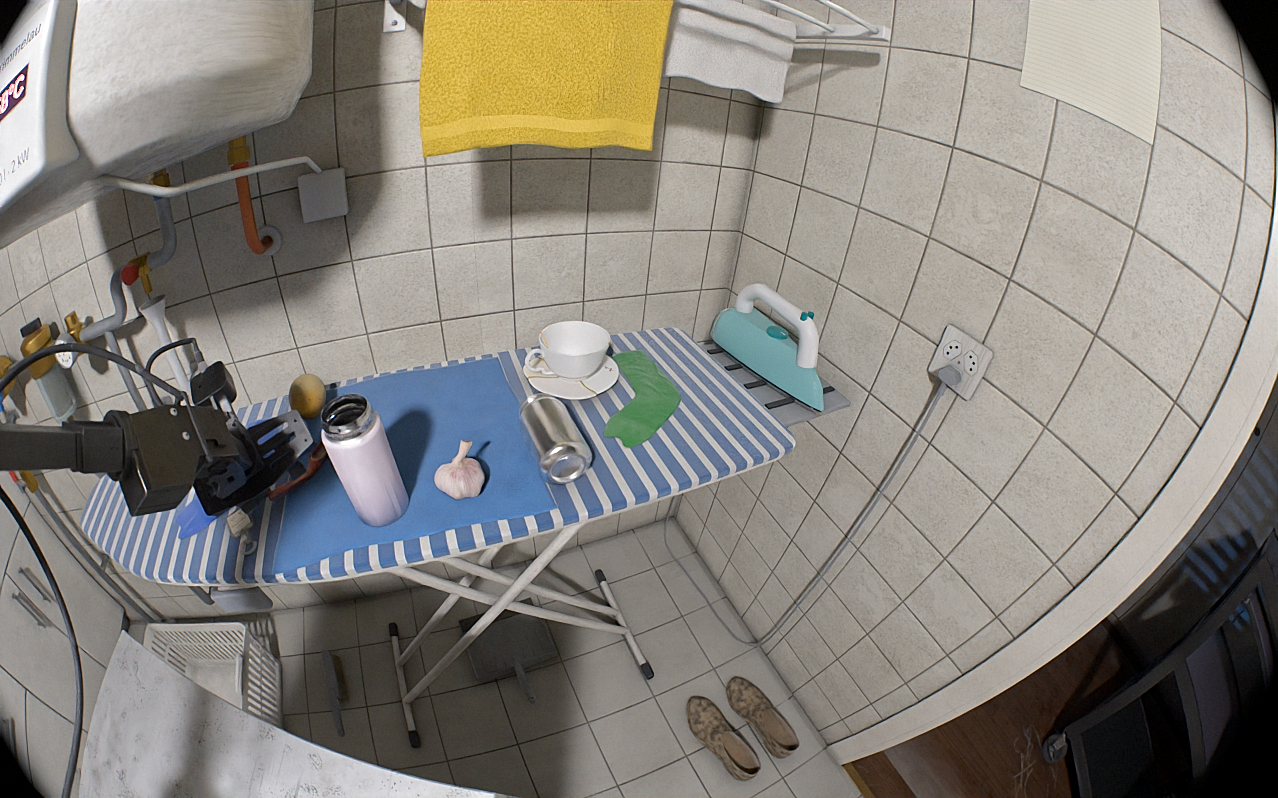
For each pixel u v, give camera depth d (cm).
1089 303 32.5
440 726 87.3
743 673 108.4
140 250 41.5
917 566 64.2
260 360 65.5
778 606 105.4
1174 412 21.7
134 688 16.1
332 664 89.6
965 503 54.7
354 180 57.8
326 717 80.0
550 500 48.7
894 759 79.9
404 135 57.5
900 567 67.9
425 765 77.1
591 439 57.9
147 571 28.0
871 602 75.0
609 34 39.7
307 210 54.5
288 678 85.3
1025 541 44.1
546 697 99.5
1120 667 74.4
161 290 47.6
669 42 49.8
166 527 33.8
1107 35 14.9
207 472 23.2
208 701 20.2
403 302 74.0
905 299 60.8
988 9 29.3
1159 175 17.5
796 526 95.6
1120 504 29.4
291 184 52.7
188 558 31.9
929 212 52.6
